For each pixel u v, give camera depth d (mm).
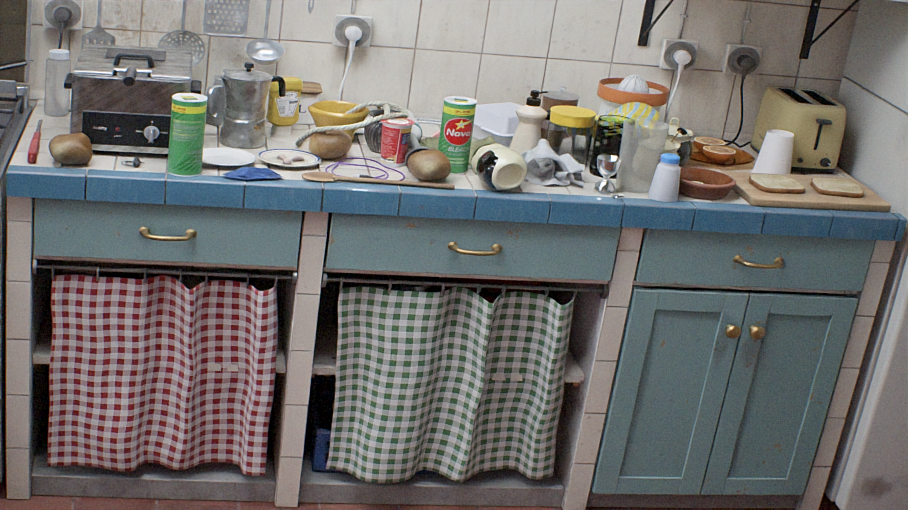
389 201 3053
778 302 3305
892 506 3539
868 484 3499
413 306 3203
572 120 3280
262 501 3375
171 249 3045
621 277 3233
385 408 3278
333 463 3369
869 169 3508
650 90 3552
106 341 3140
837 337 3367
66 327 3117
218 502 3351
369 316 3217
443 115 3165
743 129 3750
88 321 3113
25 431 3185
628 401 3358
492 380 3347
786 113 3486
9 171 2913
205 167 3069
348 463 3367
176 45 3394
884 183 3427
